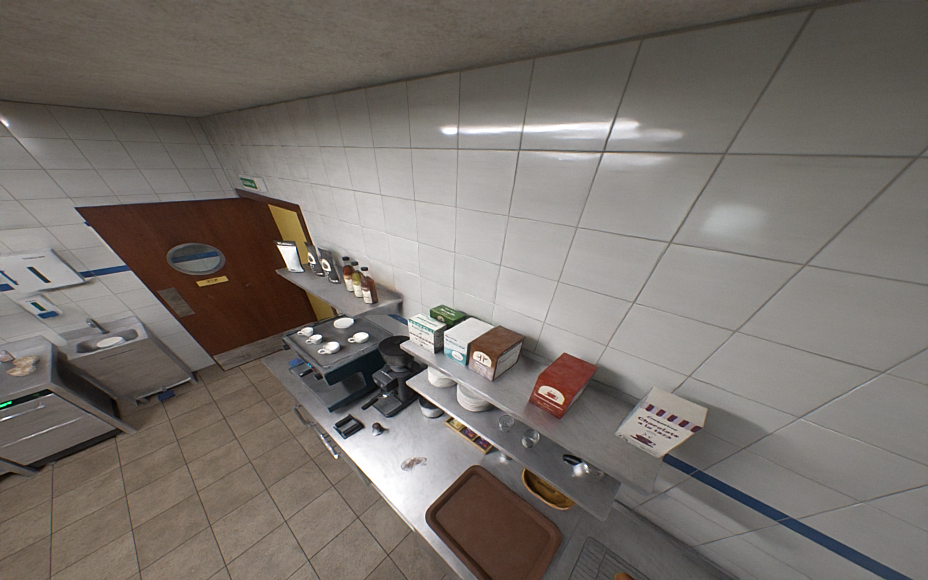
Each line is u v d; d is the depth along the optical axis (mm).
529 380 935
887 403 508
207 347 2618
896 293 437
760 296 543
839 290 474
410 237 1147
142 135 1873
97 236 1952
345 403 1576
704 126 475
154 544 1603
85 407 1916
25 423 1758
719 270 562
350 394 1585
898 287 433
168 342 2568
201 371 2850
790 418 618
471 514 1149
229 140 1837
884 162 386
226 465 2015
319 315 3575
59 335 2053
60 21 493
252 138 1604
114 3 423
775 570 852
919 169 372
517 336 916
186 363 2763
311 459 2075
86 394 2089
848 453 583
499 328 955
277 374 1833
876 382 503
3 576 1466
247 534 1658
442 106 759
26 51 665
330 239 1640
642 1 368
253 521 1717
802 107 405
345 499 1842
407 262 1255
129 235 1909
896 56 344
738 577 965
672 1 366
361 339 1537
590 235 687
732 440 727
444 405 1151
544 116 618
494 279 969
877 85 361
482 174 789
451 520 1127
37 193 1704
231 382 2730
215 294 2446
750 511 802
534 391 807
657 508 1045
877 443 546
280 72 767
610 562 1027
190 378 2634
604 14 404
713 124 467
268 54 626
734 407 681
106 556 1549
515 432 1048
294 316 3090
